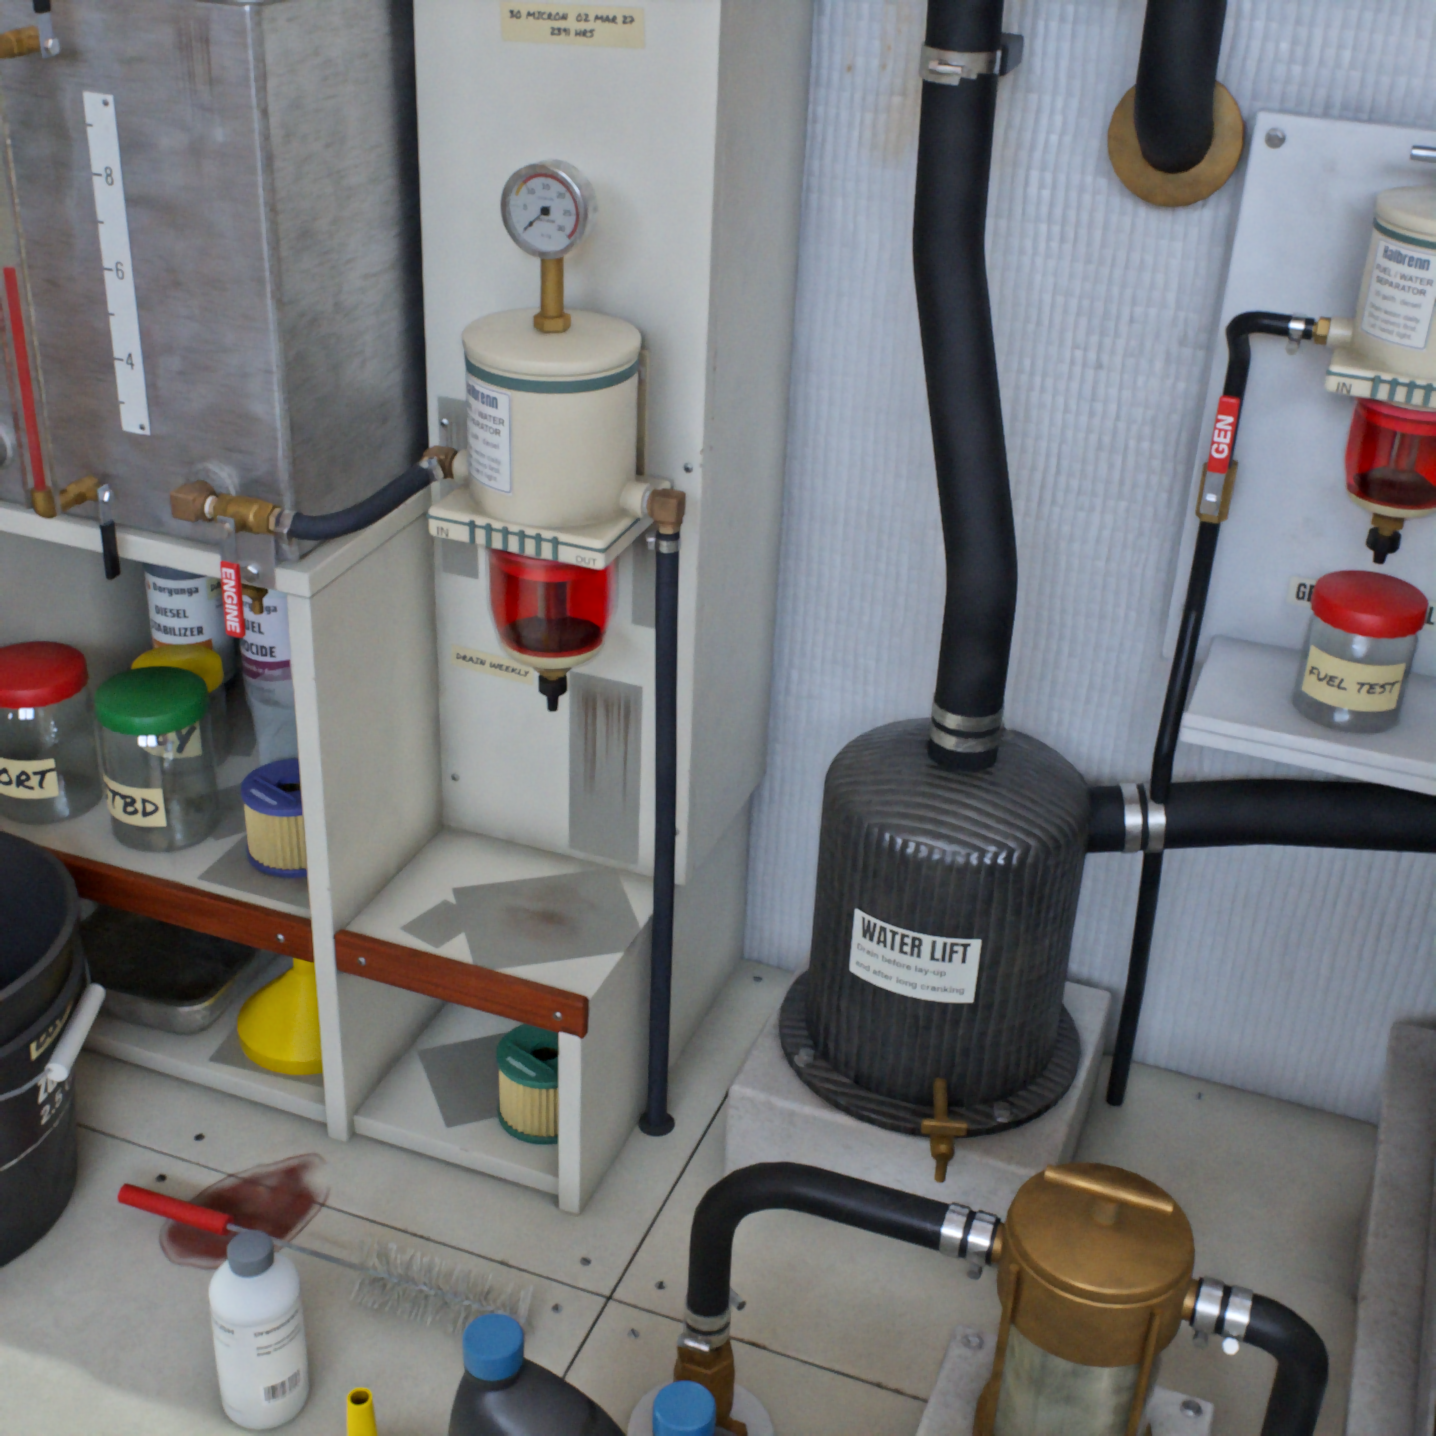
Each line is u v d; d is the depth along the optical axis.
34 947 1.453
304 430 1.252
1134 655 1.476
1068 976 1.631
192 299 1.212
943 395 1.279
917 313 1.416
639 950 1.458
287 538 1.219
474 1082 1.552
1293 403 1.310
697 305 1.269
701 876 1.572
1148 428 1.391
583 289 1.294
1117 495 1.423
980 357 1.273
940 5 1.207
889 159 1.371
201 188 1.172
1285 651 1.383
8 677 1.491
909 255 1.398
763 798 1.663
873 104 1.358
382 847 1.464
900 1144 1.406
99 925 1.716
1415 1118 1.351
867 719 1.589
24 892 1.439
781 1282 1.406
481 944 1.419
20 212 1.230
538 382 1.193
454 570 1.437
